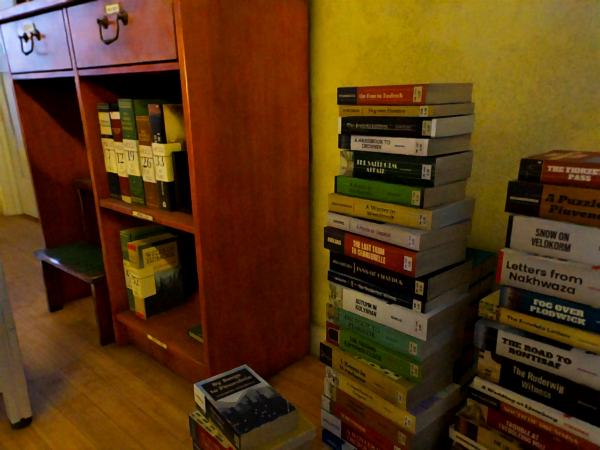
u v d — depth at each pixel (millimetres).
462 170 749
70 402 1200
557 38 813
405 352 765
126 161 1227
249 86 1031
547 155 693
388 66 1028
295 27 1091
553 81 830
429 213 701
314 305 1357
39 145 1600
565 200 642
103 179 1313
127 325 1382
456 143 734
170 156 1126
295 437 813
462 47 917
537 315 681
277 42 1062
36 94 1566
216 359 1122
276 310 1239
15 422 1096
